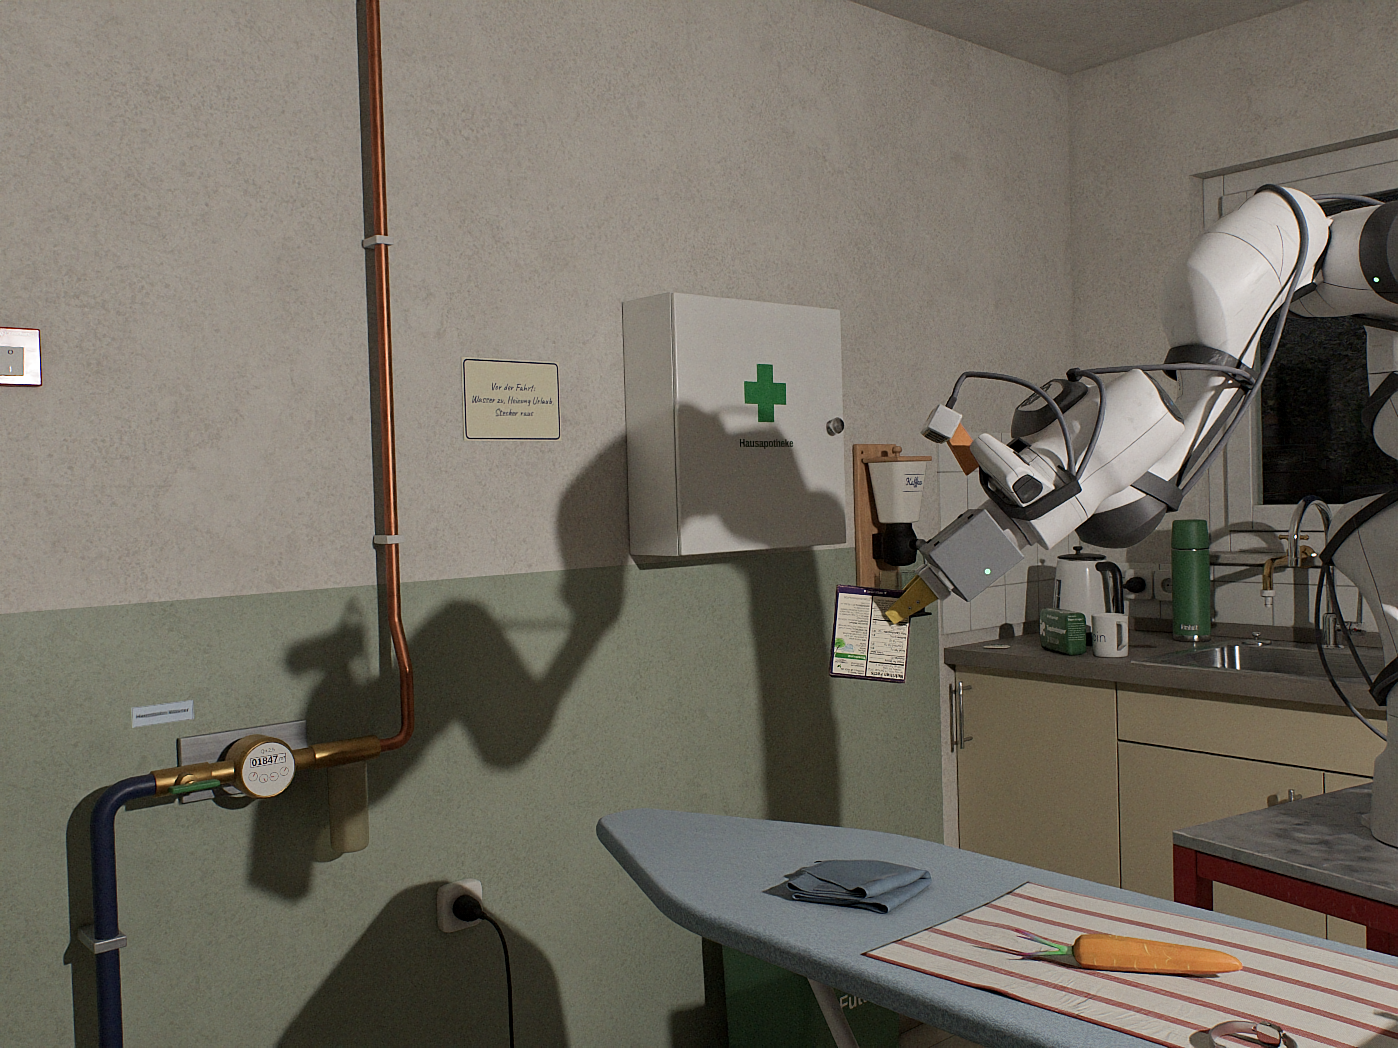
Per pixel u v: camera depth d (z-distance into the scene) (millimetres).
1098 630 2871
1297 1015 1021
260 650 1986
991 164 3247
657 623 2515
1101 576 3097
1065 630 2909
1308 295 1342
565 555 2370
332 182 2067
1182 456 1252
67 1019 1800
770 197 2725
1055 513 1132
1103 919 1255
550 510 2348
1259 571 3109
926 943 1203
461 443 2224
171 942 1895
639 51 2488
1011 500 1138
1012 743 3015
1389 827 1379
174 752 1899
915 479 2851
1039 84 3388
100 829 1750
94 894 1754
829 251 2847
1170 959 1100
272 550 1999
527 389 2312
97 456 1829
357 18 2096
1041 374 3393
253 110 1980
